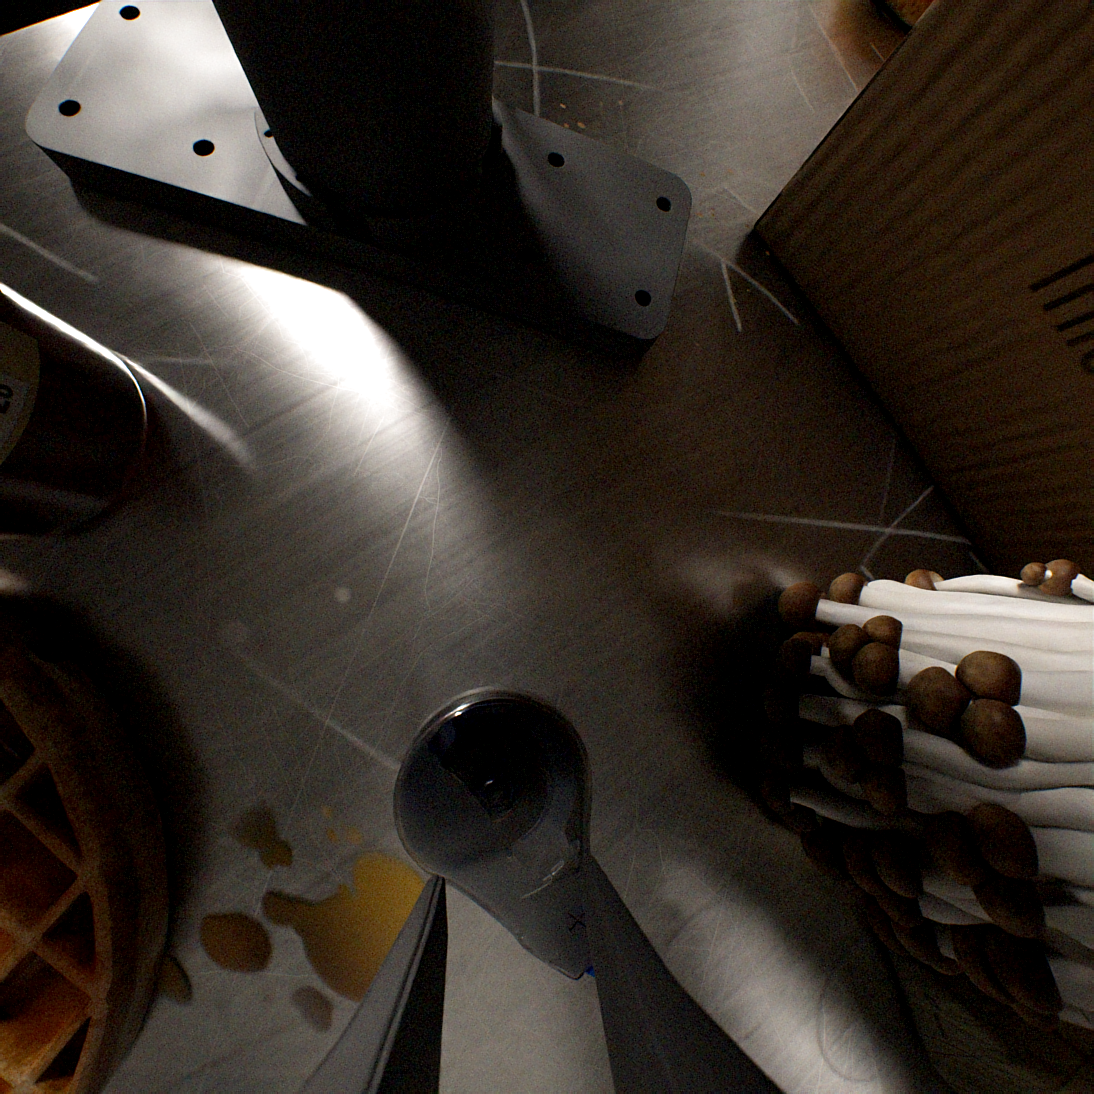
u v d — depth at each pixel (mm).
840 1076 111
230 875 89
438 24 62
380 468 104
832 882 116
